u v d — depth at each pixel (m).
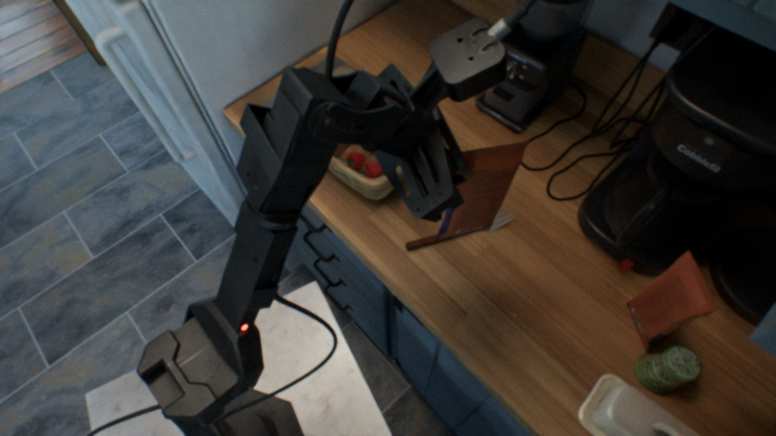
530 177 0.881
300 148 0.325
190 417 0.429
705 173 0.562
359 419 0.828
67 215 1.990
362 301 1.241
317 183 0.360
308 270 1.804
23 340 1.719
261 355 0.455
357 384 0.859
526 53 0.811
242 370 0.439
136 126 2.232
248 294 0.411
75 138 2.211
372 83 0.340
